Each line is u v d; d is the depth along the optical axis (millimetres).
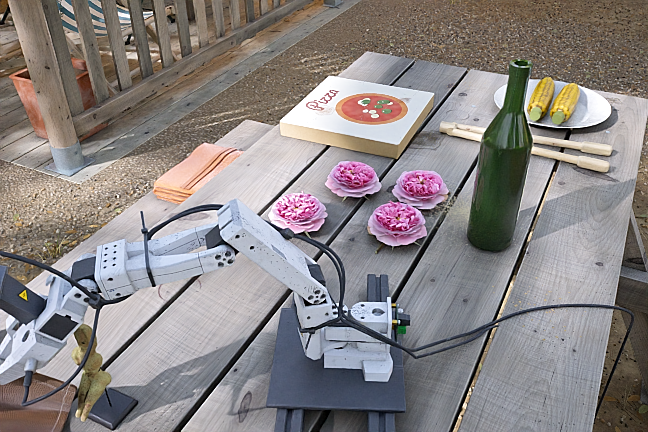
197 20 3234
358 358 733
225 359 804
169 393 761
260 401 750
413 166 1198
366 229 1033
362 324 707
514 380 773
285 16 3943
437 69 1593
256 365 796
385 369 723
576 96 1356
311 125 1267
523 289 909
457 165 1200
